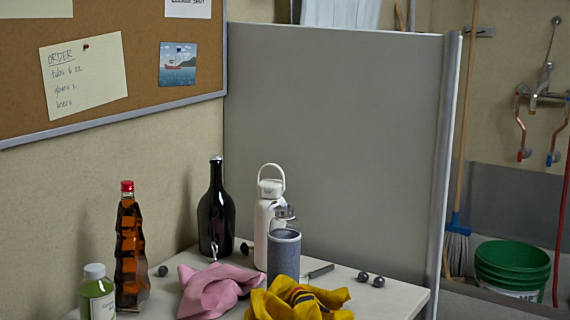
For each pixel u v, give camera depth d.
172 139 1.584
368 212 1.564
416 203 1.490
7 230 1.224
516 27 2.781
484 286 2.677
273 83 1.632
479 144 2.979
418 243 1.510
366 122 1.514
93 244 1.418
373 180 1.538
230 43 1.677
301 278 1.511
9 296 1.252
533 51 2.765
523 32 2.770
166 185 1.593
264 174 1.710
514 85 2.838
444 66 1.380
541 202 2.882
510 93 2.855
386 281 1.505
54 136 1.282
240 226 1.795
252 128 1.699
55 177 1.300
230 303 1.342
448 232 3.040
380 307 1.387
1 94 1.151
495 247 2.842
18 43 1.163
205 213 1.581
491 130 2.935
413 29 2.710
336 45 1.513
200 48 1.596
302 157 1.633
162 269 1.503
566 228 2.848
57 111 1.259
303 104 1.597
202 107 1.663
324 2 1.904
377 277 1.474
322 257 1.667
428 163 1.453
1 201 1.203
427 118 1.431
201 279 1.381
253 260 1.604
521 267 2.831
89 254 1.412
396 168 1.498
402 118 1.463
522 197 2.923
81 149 1.345
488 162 2.975
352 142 1.546
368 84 1.490
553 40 2.713
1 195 1.201
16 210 1.234
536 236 2.927
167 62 1.501
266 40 1.615
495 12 2.814
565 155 2.786
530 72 2.790
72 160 1.330
